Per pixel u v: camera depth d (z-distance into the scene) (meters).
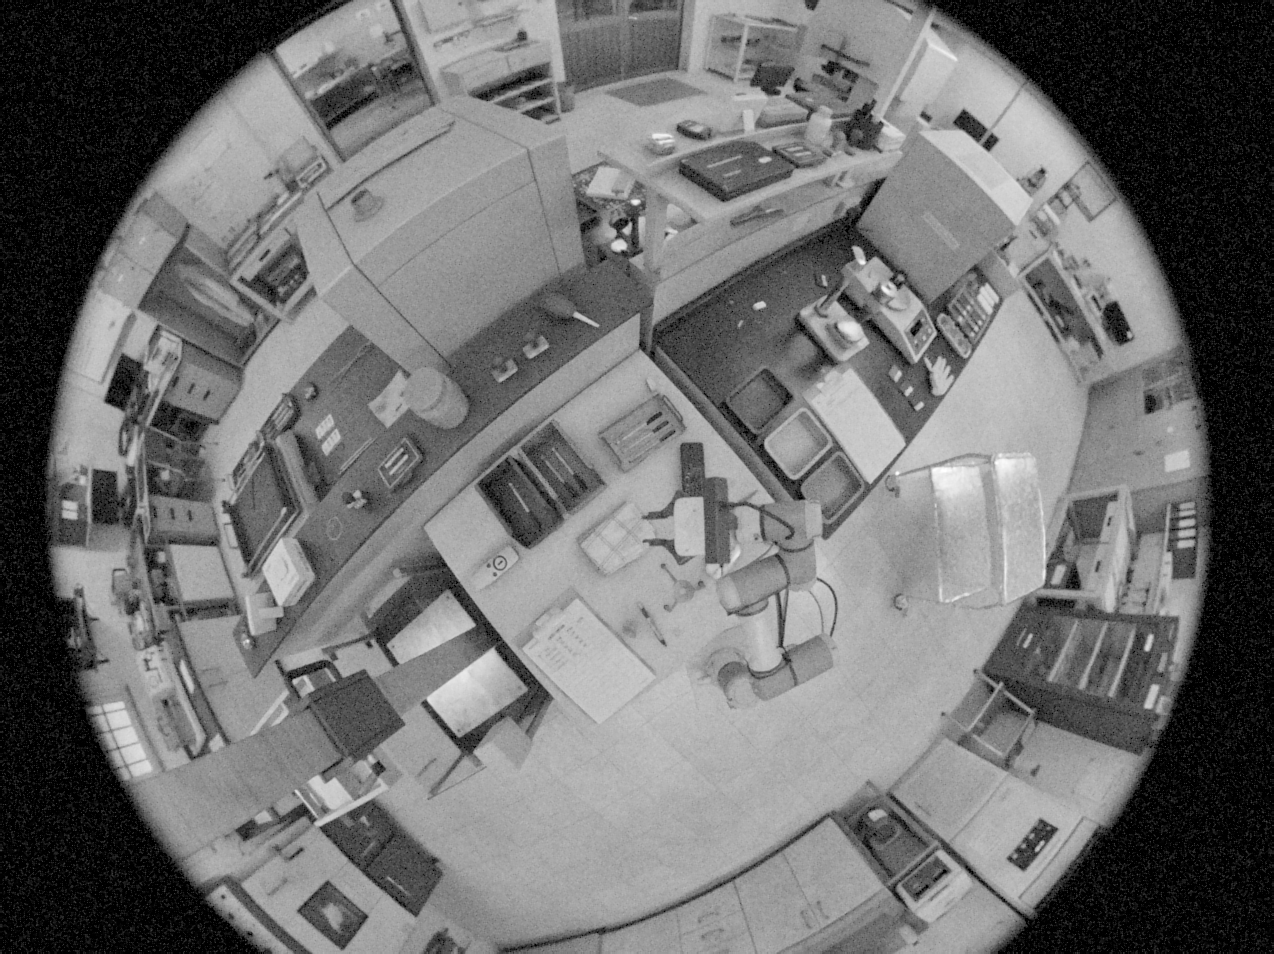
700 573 0.970
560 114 2.058
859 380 1.006
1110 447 1.319
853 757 1.611
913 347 0.971
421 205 0.419
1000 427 1.826
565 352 0.744
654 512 0.712
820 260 1.061
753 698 0.803
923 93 0.490
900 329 0.950
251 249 1.172
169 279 0.847
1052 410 1.855
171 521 1.245
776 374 0.972
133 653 0.678
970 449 1.806
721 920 1.144
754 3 1.234
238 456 1.819
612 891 1.509
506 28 1.093
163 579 1.067
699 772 1.622
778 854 1.439
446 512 0.988
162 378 1.129
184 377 1.264
